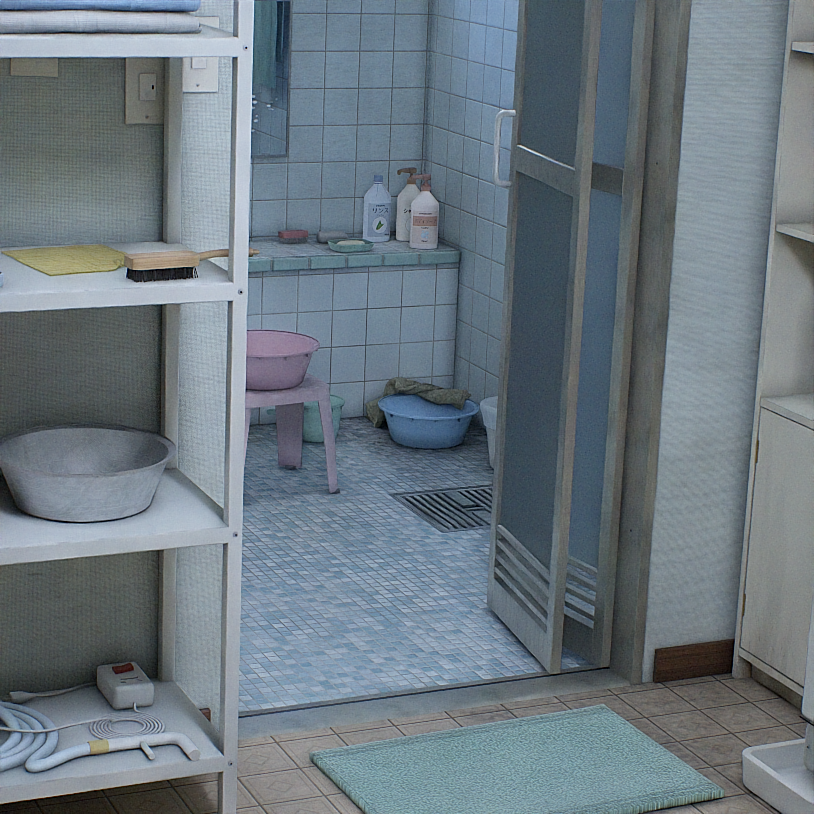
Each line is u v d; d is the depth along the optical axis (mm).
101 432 3603
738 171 4069
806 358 4192
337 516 5262
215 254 3339
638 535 4196
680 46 3943
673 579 4247
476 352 6130
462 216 6154
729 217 4087
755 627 4244
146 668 3819
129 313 3637
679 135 3990
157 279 3288
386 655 4370
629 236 4091
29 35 3106
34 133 3491
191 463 3754
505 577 4533
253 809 3649
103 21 3164
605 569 4267
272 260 5938
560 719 4040
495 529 4578
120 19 3175
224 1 3567
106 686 3697
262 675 4238
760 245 4132
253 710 4052
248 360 5260
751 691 4260
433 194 6326
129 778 3445
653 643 4267
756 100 4045
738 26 3988
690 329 4114
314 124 6189
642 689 4247
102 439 3602
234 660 3469
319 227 6277
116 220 3586
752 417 4227
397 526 5203
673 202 4022
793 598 4114
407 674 4274
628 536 4233
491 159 5956
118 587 3757
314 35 6120
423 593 4743
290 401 5315
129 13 3185
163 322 3646
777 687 4247
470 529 5205
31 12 3122
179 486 3603
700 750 3968
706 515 4241
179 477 3654
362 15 6165
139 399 3684
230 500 3394
